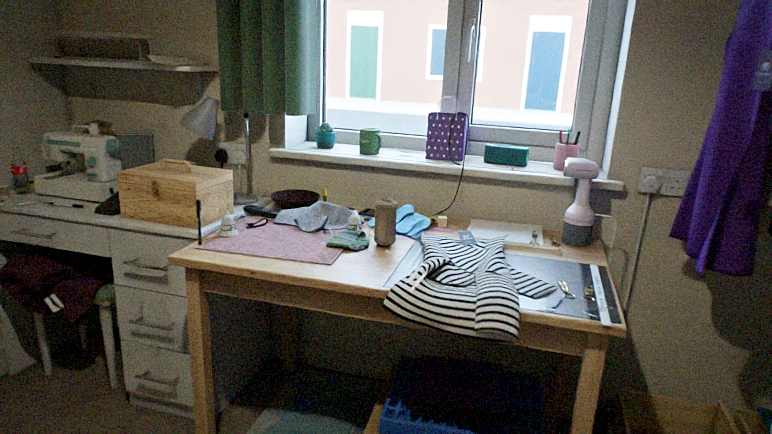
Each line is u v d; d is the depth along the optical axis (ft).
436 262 4.694
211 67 6.811
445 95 7.012
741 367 6.232
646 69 5.693
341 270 4.837
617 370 6.639
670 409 6.214
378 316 4.722
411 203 6.790
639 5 5.557
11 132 7.017
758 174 4.494
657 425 6.308
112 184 6.704
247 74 6.306
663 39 5.579
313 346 7.724
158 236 5.906
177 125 7.406
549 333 4.341
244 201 6.815
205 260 4.922
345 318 7.493
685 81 5.626
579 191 5.678
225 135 7.247
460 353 7.156
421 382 5.633
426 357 6.102
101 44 7.393
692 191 5.296
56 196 6.820
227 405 6.857
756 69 4.235
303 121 7.490
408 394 5.807
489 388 5.583
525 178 6.183
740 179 4.532
